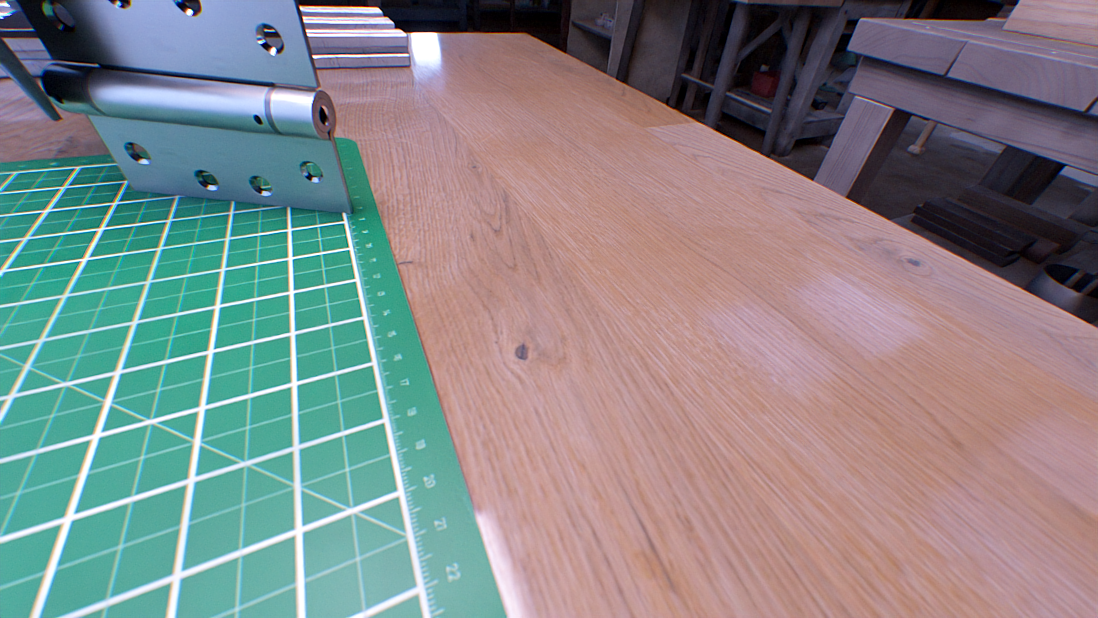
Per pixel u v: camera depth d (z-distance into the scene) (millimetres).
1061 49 504
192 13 172
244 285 179
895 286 224
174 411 134
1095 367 189
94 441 125
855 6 2121
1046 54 458
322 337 162
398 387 147
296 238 207
